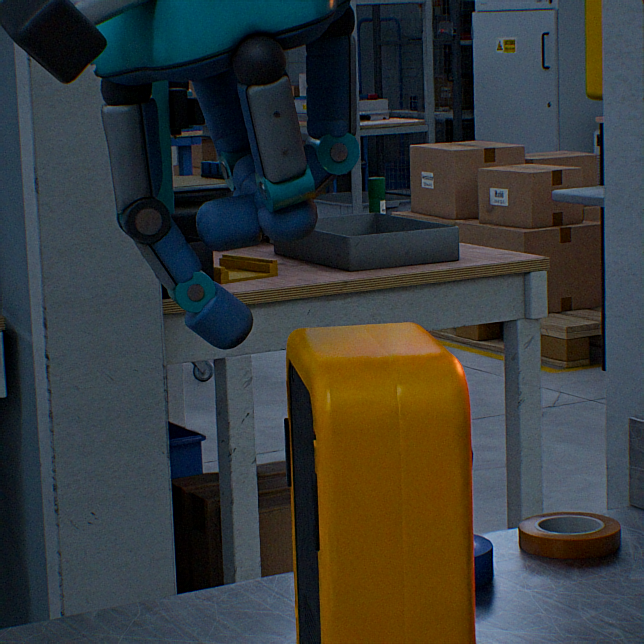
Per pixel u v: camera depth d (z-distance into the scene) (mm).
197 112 2789
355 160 599
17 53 2168
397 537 590
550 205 6496
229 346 602
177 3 543
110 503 2268
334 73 590
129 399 2262
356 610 592
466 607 598
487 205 6653
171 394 3811
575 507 4488
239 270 2583
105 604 2283
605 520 1121
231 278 2505
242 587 1053
